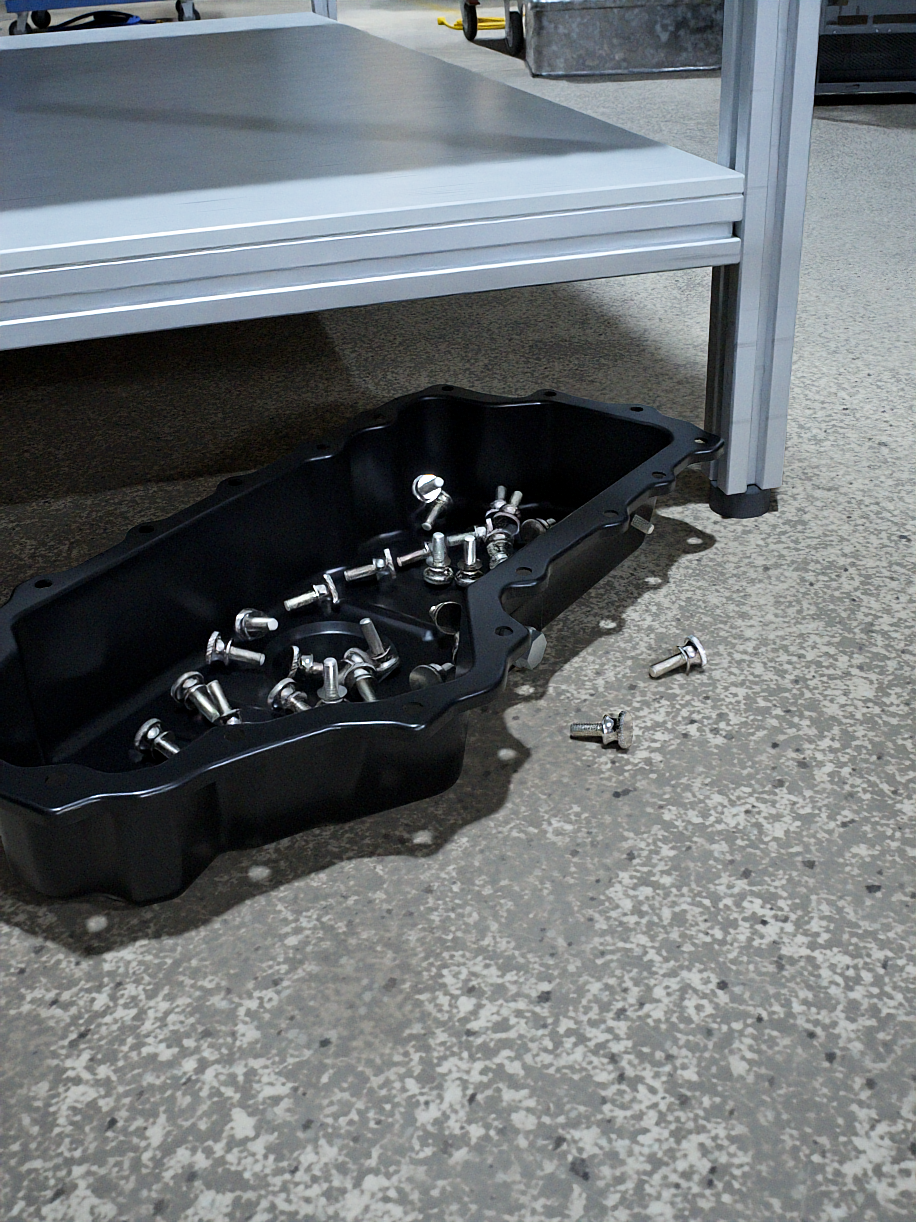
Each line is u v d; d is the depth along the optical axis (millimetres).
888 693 656
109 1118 444
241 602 717
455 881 546
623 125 2391
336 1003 487
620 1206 404
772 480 838
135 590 645
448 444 846
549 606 713
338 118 1015
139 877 516
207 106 1133
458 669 623
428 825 580
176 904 541
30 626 591
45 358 1250
